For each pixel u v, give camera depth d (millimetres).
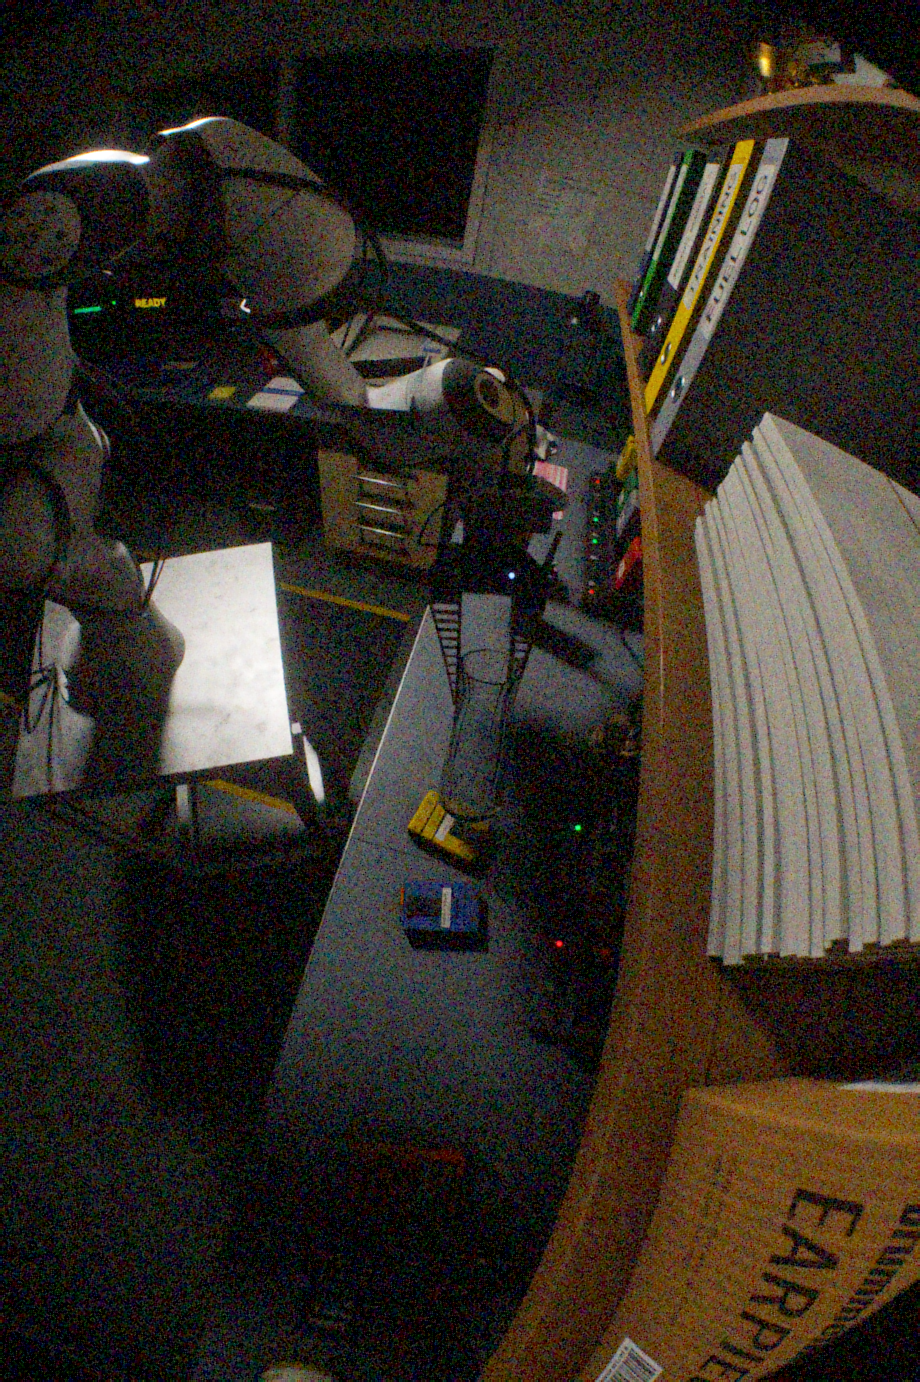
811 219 167
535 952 587
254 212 233
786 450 210
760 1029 165
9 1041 988
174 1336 453
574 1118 475
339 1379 184
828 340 236
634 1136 142
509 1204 408
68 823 715
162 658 689
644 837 222
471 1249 369
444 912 578
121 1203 788
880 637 142
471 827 635
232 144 189
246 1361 188
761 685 208
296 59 735
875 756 128
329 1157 428
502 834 665
